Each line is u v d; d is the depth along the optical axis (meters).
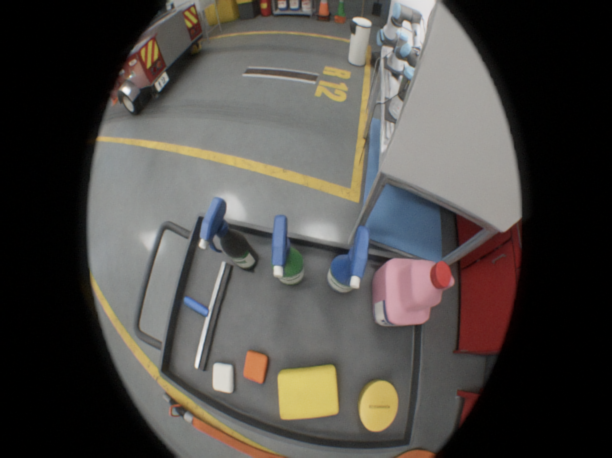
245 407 0.434
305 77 2.416
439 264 0.306
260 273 0.581
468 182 0.571
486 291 0.901
